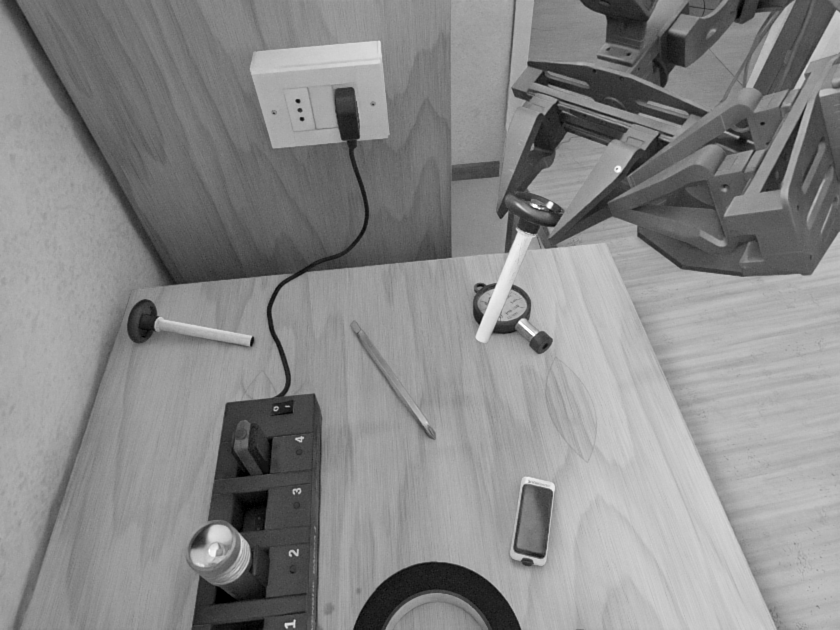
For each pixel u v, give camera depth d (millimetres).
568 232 389
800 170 224
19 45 511
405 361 555
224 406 531
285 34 526
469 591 397
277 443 458
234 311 606
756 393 670
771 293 767
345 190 670
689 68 2661
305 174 647
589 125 419
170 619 416
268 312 595
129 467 495
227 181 644
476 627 404
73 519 467
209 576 339
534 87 424
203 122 586
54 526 465
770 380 680
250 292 623
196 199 659
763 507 584
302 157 629
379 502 465
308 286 625
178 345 580
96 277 601
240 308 609
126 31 511
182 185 643
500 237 1973
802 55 656
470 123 2015
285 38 529
